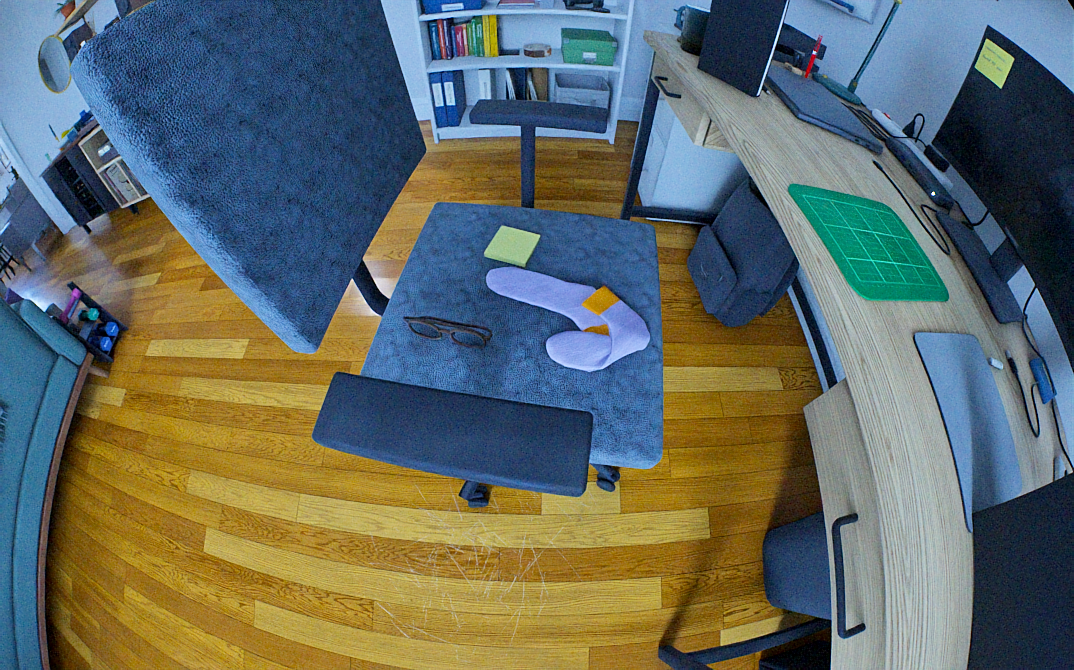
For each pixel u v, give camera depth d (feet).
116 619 1.879
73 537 2.213
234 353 3.627
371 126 1.412
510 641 2.366
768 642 1.894
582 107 1.892
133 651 1.747
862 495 0.799
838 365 3.098
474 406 1.011
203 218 0.736
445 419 0.992
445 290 2.002
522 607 2.504
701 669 1.615
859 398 0.796
